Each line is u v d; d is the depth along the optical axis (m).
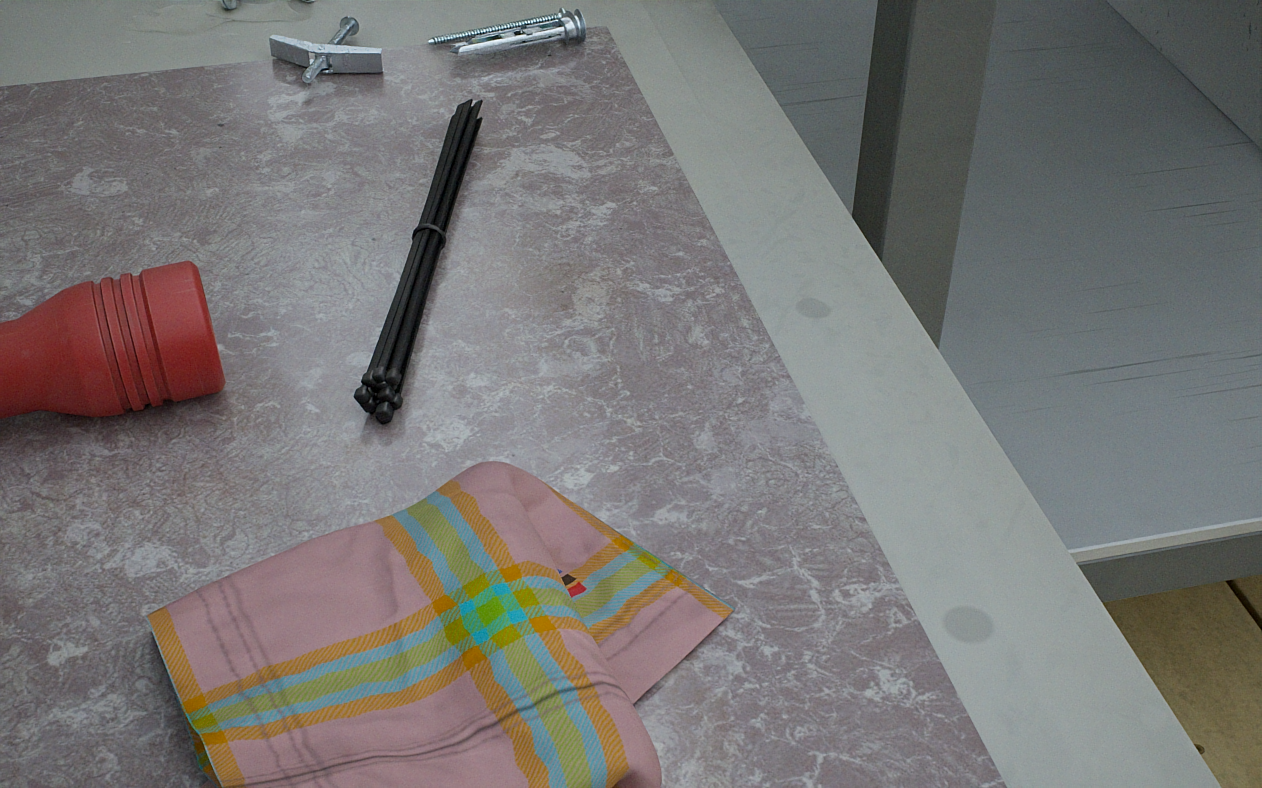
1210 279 1.222
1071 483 1.045
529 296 0.599
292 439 0.536
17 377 0.516
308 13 0.772
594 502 0.515
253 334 0.579
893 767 0.437
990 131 1.384
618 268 0.613
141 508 0.510
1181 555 1.026
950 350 1.150
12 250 0.617
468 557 0.459
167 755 0.437
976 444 0.550
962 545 0.505
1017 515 0.523
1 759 0.435
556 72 0.729
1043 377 1.129
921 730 0.447
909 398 0.564
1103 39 1.516
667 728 0.446
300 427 0.541
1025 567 0.503
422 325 0.585
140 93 0.710
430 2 0.783
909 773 0.436
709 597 0.482
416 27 0.763
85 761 0.435
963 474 0.535
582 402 0.553
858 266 0.629
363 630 0.446
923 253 0.826
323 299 0.596
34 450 0.530
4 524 0.504
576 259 0.618
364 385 0.540
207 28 0.759
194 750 0.438
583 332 0.583
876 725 0.448
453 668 0.435
